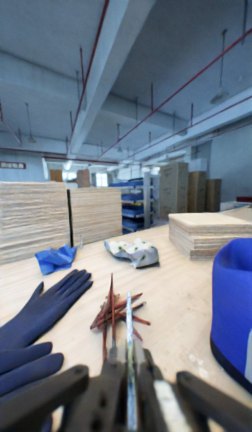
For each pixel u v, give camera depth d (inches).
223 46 92.68
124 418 2.35
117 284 12.40
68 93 122.64
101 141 280.09
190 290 11.43
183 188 134.23
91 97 115.39
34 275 14.31
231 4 78.29
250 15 83.71
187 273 13.65
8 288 12.58
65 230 21.44
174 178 131.50
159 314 9.38
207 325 8.58
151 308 9.85
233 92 150.84
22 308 9.94
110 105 143.73
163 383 1.99
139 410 2.46
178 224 18.66
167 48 100.60
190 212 159.65
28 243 18.92
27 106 161.03
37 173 284.61
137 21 63.82
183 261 15.84
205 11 80.87
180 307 9.87
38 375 6.37
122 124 210.96
